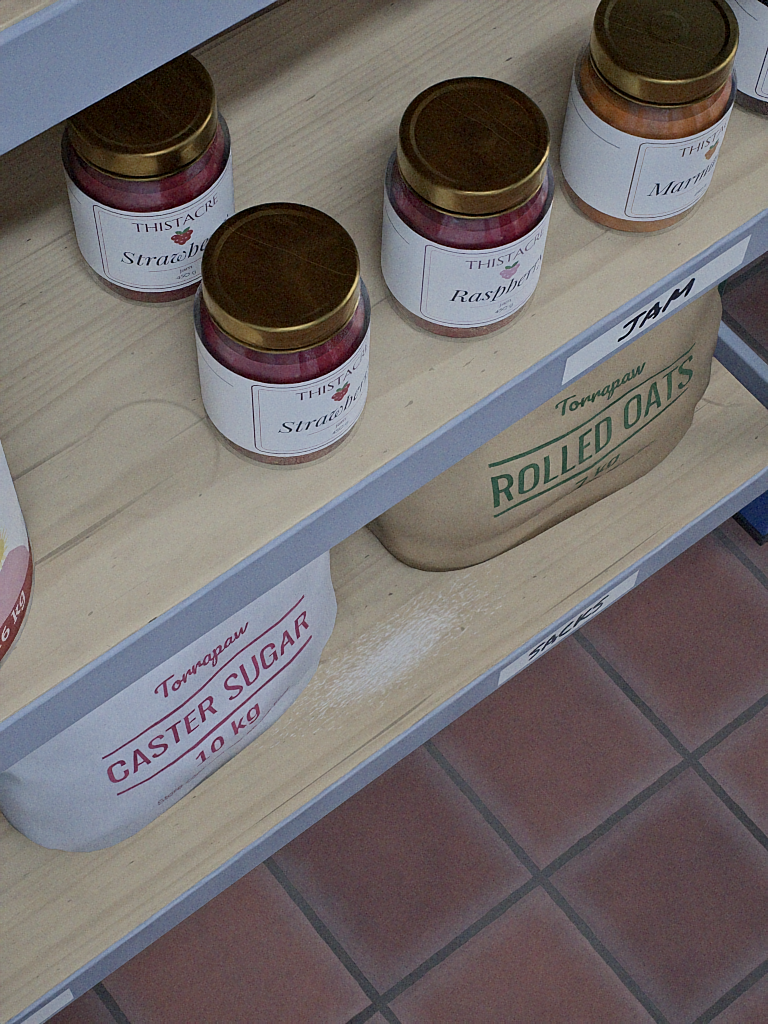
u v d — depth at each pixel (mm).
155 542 892
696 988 1362
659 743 1451
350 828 1411
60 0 524
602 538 1353
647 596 1510
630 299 967
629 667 1480
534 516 1292
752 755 1448
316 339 823
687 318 1209
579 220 989
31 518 896
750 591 1515
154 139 858
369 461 916
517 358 947
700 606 1507
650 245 982
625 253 979
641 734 1454
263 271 824
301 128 1012
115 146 854
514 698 1465
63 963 1197
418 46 1042
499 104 873
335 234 835
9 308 952
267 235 834
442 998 1353
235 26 1039
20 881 1221
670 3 906
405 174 866
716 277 1015
